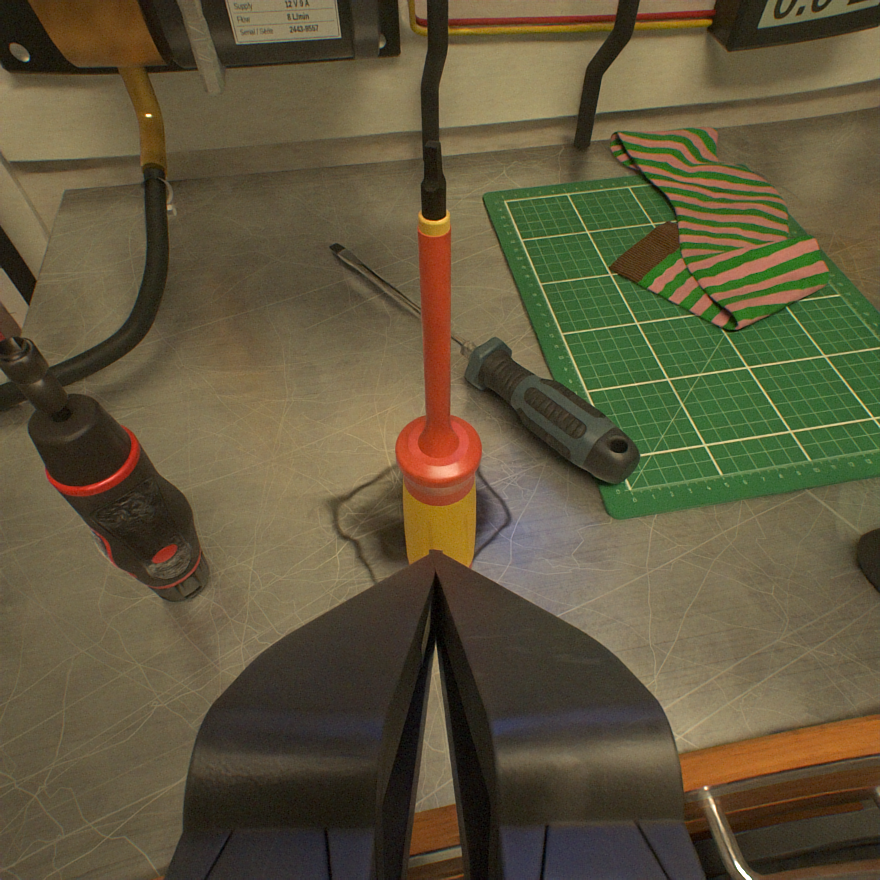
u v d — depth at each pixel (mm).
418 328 412
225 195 502
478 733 77
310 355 396
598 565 309
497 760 66
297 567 307
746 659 282
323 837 64
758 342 400
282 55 392
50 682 275
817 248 419
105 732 263
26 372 187
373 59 476
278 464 345
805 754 246
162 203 413
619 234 468
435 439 218
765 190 498
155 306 391
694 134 527
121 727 264
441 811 233
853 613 296
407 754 104
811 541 318
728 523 324
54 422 208
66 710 268
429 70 451
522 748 66
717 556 313
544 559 311
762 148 550
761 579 306
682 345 398
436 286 167
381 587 113
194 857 63
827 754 246
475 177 521
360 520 323
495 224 476
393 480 338
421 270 165
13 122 466
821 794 399
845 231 477
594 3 477
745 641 287
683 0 488
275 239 468
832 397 372
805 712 269
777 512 328
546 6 471
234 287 434
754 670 279
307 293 432
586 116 523
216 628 289
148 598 298
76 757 257
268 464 344
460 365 392
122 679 275
